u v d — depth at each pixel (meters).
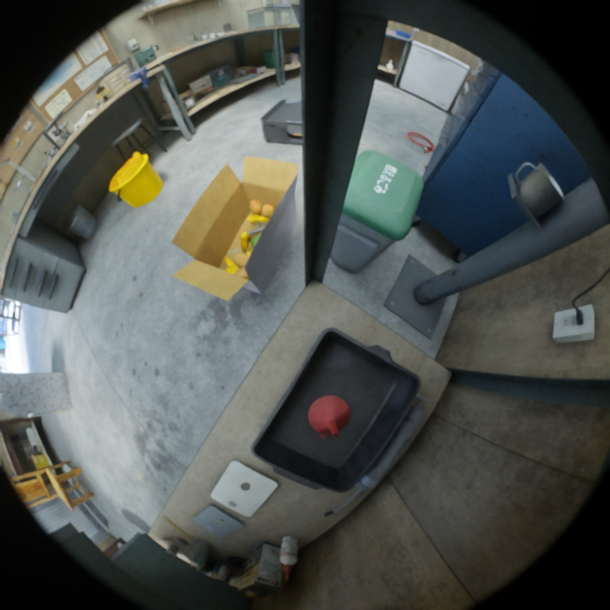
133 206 0.874
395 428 0.390
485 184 0.363
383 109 1.113
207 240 0.641
